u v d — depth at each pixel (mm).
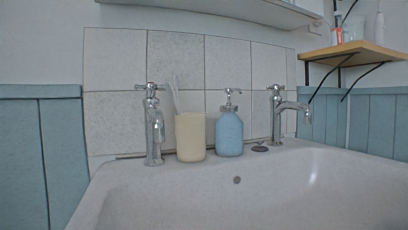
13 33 321
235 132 430
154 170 349
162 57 444
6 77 319
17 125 322
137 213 301
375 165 344
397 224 295
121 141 412
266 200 429
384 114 641
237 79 532
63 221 360
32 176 334
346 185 390
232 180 400
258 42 561
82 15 367
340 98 764
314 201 421
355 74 751
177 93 427
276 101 506
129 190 298
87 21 373
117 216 259
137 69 421
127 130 417
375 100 670
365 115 709
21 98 315
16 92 309
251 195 417
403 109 589
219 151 441
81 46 372
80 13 365
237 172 406
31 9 330
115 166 359
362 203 349
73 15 360
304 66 663
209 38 492
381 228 305
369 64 646
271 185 443
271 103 517
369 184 348
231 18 527
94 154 386
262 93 571
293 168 472
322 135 715
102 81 389
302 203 424
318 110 694
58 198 355
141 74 426
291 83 623
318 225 339
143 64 426
